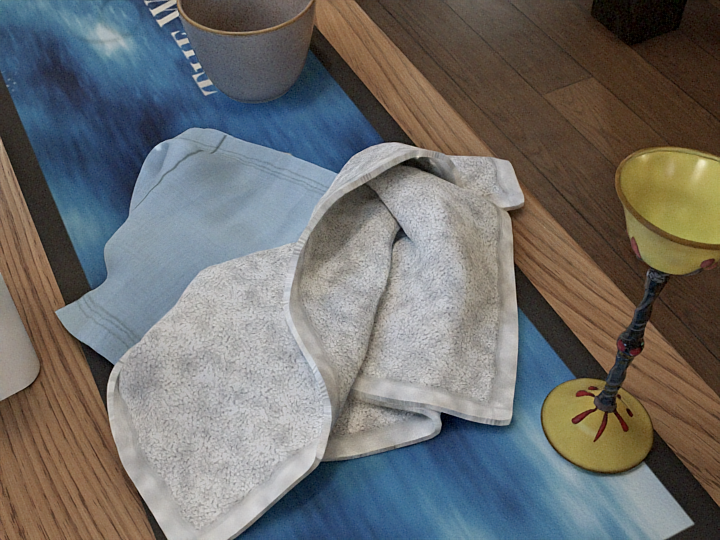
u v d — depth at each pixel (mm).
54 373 486
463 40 2494
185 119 619
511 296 506
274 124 614
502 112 2291
